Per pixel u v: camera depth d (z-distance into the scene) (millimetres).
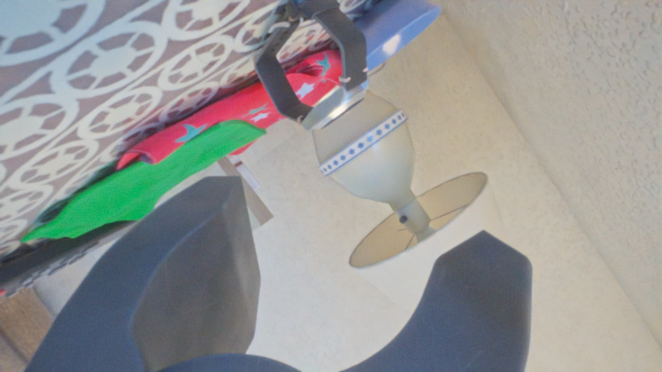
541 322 966
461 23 838
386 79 905
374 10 342
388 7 331
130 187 333
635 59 489
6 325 792
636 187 651
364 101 590
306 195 934
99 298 90
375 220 940
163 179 361
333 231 944
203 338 127
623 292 957
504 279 103
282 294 961
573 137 726
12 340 785
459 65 901
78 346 81
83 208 307
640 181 632
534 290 958
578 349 974
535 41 648
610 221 799
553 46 615
